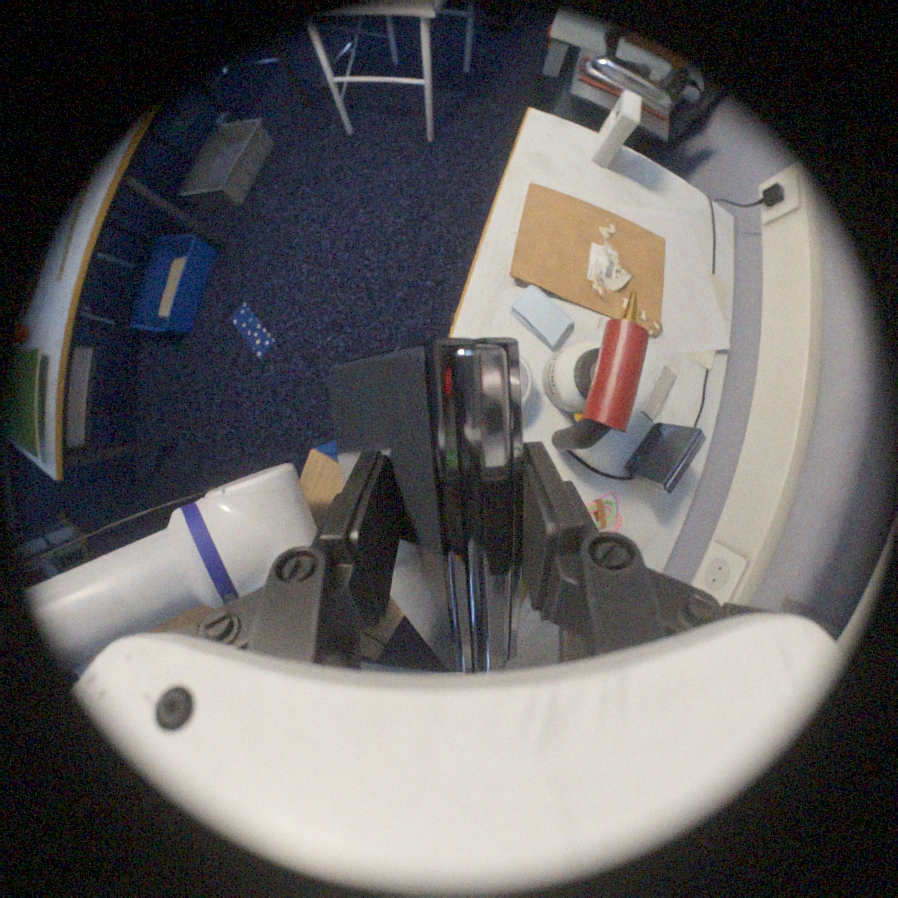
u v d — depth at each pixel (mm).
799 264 249
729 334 466
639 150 916
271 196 1155
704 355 468
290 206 1172
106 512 1380
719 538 376
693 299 454
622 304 454
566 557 61
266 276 1227
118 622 206
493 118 1108
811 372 255
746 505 338
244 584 348
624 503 507
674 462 381
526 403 481
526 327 465
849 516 186
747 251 405
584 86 374
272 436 1336
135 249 1135
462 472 71
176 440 1323
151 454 1332
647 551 523
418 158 1153
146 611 239
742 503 348
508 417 72
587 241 439
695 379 478
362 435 116
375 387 94
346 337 1284
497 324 464
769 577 287
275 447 1343
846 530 186
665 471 388
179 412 1305
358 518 66
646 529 516
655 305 454
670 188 419
